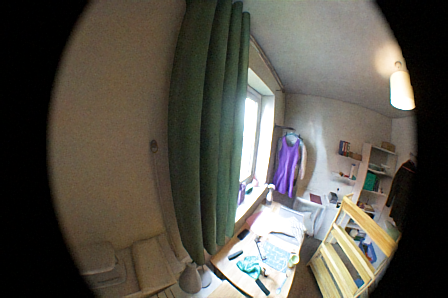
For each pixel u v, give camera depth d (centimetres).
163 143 35.9
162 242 32.3
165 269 21.6
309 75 105.3
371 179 66.9
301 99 180.6
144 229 29.4
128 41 15.9
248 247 79.5
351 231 89.6
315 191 165.5
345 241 50.6
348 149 110.1
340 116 129.2
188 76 24.7
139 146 28.2
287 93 198.5
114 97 17.9
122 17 9.7
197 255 35.6
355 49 27.3
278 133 180.1
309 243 127.1
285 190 157.6
